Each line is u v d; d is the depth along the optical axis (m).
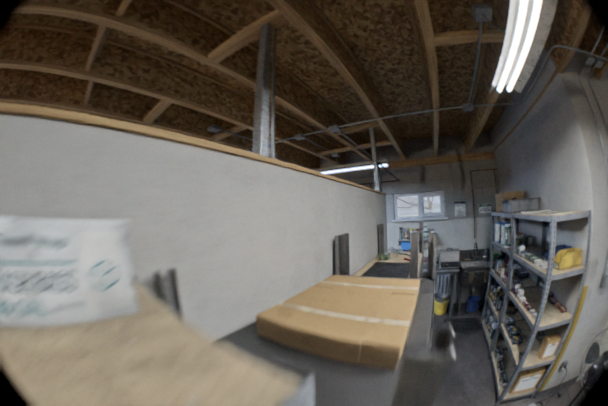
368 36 1.314
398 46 1.387
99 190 0.296
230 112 2.012
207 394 0.086
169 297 0.380
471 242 3.107
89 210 0.275
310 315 0.503
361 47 1.459
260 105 0.784
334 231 1.133
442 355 0.108
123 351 0.104
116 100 1.451
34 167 0.168
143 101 1.715
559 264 0.720
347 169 3.189
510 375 0.848
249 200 0.649
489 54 1.044
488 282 2.197
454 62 1.434
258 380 0.109
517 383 0.619
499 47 0.823
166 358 0.115
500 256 2.083
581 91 0.460
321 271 0.988
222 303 0.520
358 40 1.374
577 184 0.709
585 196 0.604
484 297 2.643
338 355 0.374
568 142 0.760
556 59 0.538
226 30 1.159
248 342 0.453
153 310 0.198
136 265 0.348
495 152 2.824
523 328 1.114
